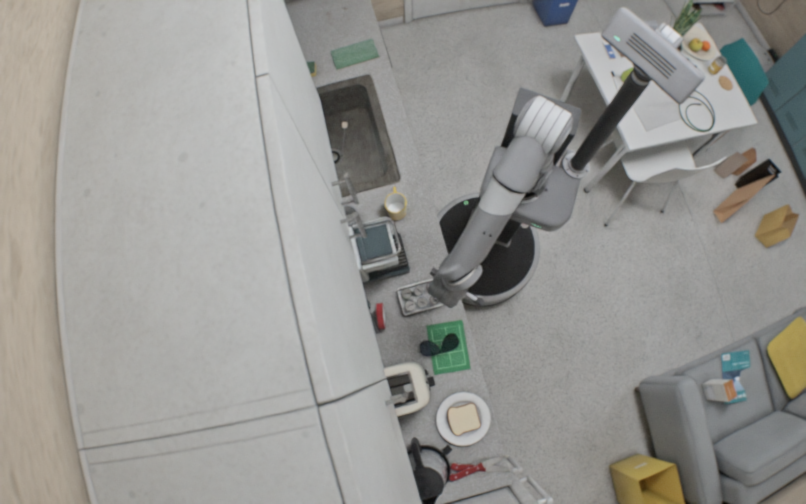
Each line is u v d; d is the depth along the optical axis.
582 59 2.224
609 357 2.455
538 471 2.305
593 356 2.458
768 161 2.396
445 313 1.616
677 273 2.571
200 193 0.482
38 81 0.467
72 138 0.505
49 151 0.485
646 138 1.977
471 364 1.572
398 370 1.384
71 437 0.409
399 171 1.748
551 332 2.493
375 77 1.856
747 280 2.556
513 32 2.996
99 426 0.417
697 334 2.478
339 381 0.487
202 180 0.486
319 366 0.439
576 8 3.067
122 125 0.507
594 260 2.593
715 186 2.714
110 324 0.446
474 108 2.836
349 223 1.691
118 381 0.430
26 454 0.329
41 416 0.372
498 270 2.312
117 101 0.517
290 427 0.422
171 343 0.441
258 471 0.411
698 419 1.795
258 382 0.433
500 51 2.952
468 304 2.443
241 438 0.419
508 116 2.823
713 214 2.665
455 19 3.023
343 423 0.440
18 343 0.369
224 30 0.540
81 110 0.516
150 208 0.479
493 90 2.871
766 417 1.877
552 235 2.630
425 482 1.268
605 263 2.588
